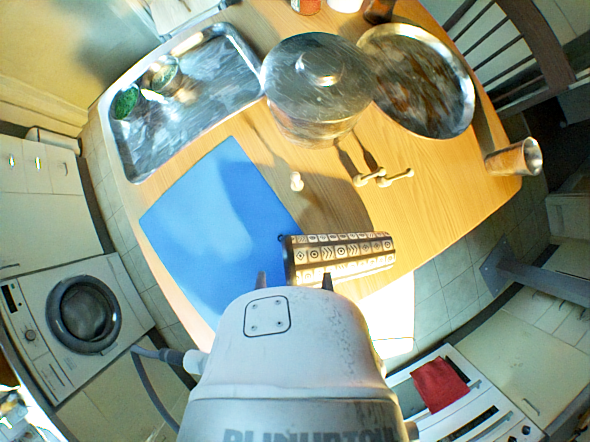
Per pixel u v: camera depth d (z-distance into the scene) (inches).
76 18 19.42
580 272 23.96
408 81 12.75
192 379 47.73
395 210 13.68
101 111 13.87
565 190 35.51
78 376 20.42
